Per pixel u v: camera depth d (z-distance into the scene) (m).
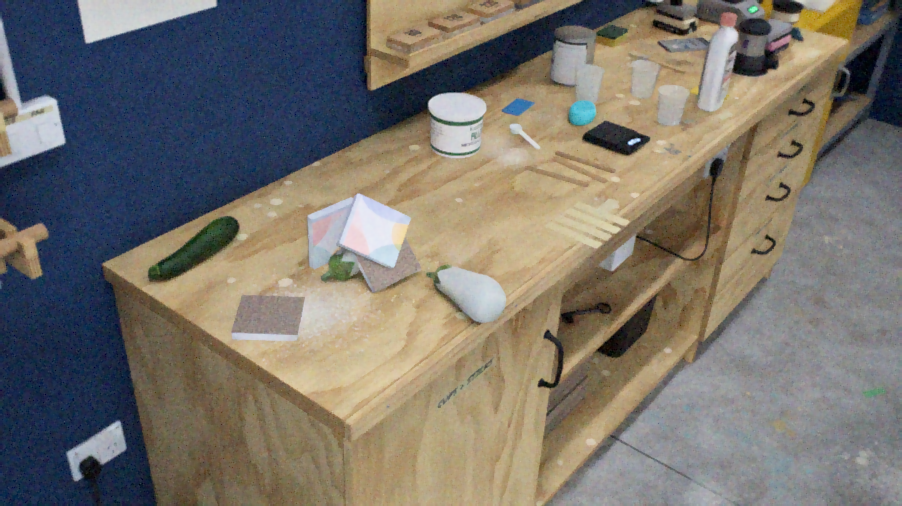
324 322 1.503
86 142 1.502
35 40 1.366
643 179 1.966
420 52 1.891
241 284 1.583
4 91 1.346
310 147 1.944
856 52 3.765
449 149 2.002
